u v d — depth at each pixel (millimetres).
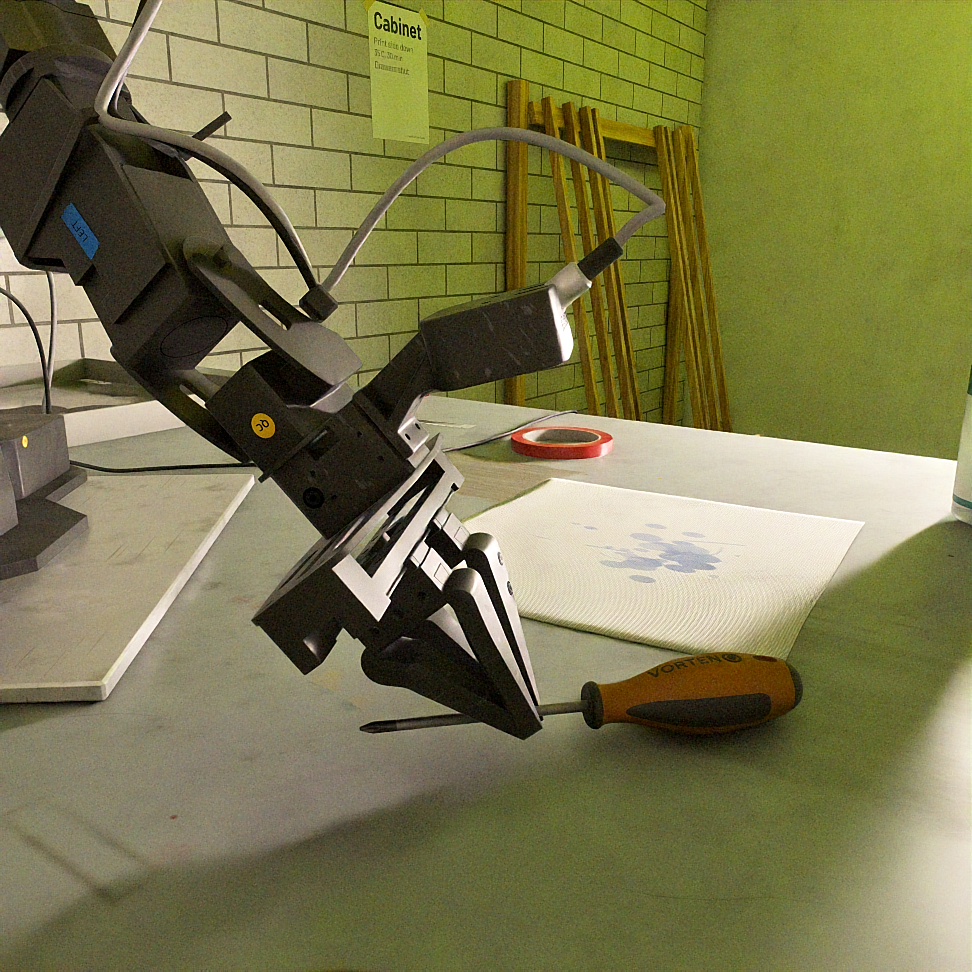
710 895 280
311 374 321
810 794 332
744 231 3529
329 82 1957
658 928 266
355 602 269
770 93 3363
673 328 3553
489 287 2557
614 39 2906
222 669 429
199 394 351
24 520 597
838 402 3454
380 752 359
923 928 267
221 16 1713
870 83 3158
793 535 628
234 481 733
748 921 269
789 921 269
